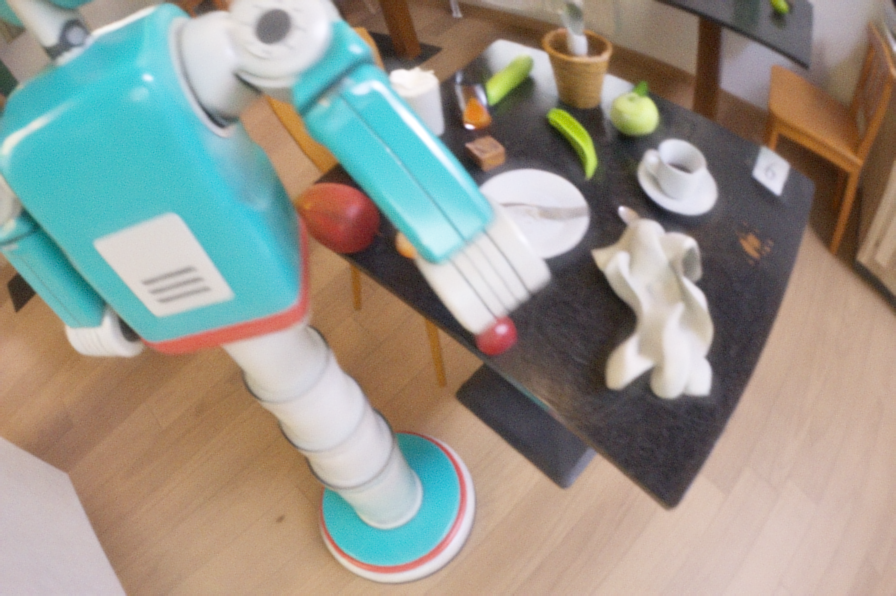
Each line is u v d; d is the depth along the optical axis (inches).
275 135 96.37
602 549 39.70
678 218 24.23
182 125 12.86
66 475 64.44
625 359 20.10
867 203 32.02
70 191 14.10
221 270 16.77
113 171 13.61
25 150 13.03
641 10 62.72
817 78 37.20
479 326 14.33
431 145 12.84
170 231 15.31
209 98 13.62
